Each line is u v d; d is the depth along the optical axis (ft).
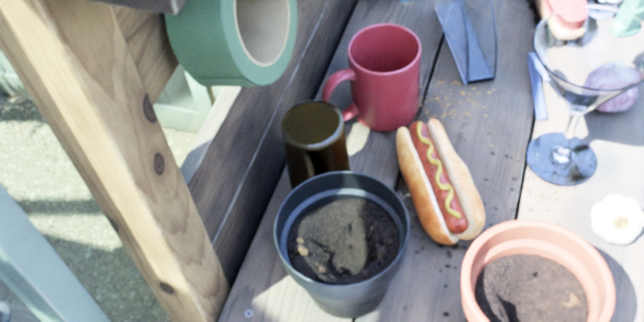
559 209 2.368
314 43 2.714
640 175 2.426
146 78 1.546
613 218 2.202
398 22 3.021
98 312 1.989
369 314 2.189
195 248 1.953
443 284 2.231
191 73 1.617
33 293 1.724
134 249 1.865
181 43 1.546
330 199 2.161
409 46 2.564
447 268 2.265
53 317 1.846
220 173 2.064
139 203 1.627
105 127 1.405
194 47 1.537
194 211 1.897
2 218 1.520
